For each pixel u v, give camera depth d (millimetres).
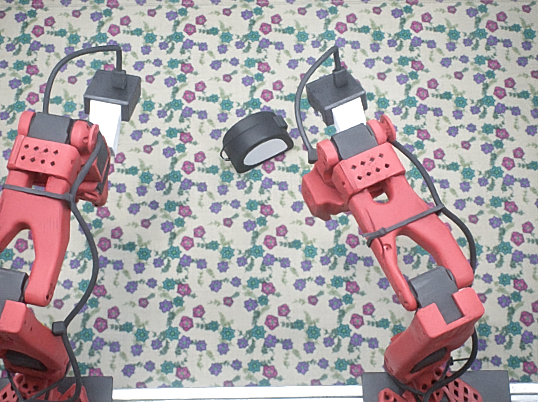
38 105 1113
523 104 1117
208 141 1098
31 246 1050
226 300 1030
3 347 793
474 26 1155
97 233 1056
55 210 767
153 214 1065
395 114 1112
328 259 1047
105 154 843
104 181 880
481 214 1067
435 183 1081
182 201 1071
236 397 962
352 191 767
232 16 1158
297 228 1060
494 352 1011
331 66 1134
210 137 1099
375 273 1042
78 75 1127
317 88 867
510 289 1036
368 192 776
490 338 1016
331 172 814
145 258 1046
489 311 1027
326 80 873
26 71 1129
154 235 1056
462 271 751
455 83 1127
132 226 1060
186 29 1151
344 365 1005
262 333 1017
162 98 1117
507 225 1063
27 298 745
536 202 1073
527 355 1010
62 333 800
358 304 1029
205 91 1121
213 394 963
